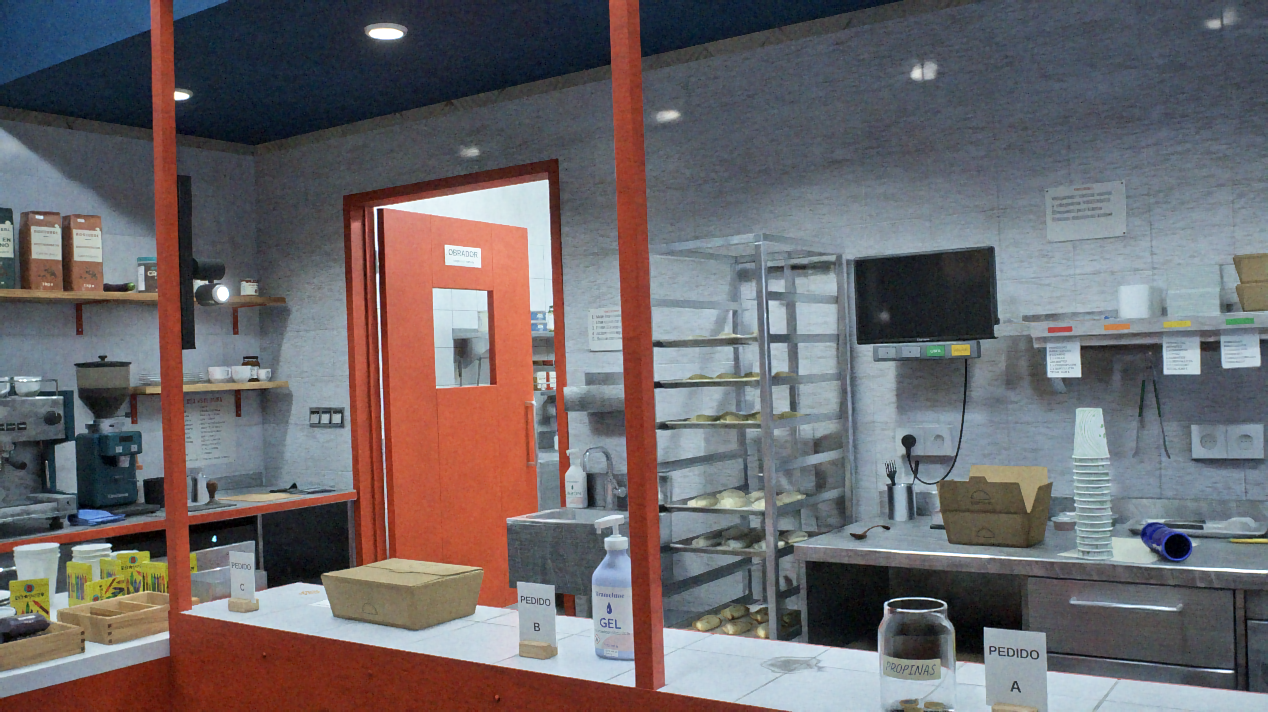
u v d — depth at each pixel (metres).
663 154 3.792
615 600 1.619
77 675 1.922
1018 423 3.138
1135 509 2.943
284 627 1.906
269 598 2.161
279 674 1.891
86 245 4.169
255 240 5.012
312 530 4.763
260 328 5.009
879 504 3.374
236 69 3.765
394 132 4.514
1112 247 2.990
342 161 4.690
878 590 3.266
